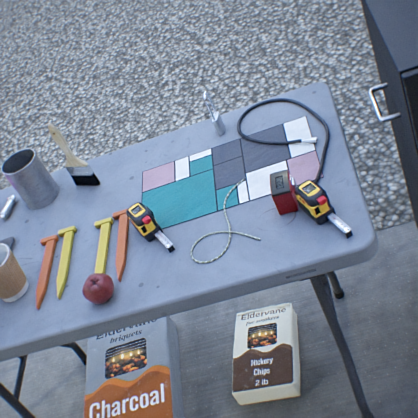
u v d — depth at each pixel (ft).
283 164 5.197
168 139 6.050
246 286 4.548
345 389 6.433
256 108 5.869
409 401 6.111
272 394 6.557
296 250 4.530
